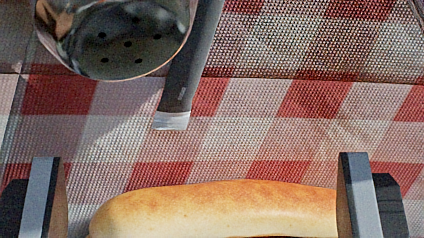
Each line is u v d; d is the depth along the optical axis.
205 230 0.401
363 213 0.268
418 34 0.398
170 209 0.400
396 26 0.393
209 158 0.421
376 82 0.412
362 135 0.433
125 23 0.237
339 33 0.389
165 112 0.387
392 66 0.408
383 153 0.444
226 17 0.370
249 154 0.425
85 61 0.243
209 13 0.356
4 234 0.270
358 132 0.431
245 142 0.419
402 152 0.446
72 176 0.408
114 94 0.382
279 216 0.413
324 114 0.418
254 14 0.372
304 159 0.435
